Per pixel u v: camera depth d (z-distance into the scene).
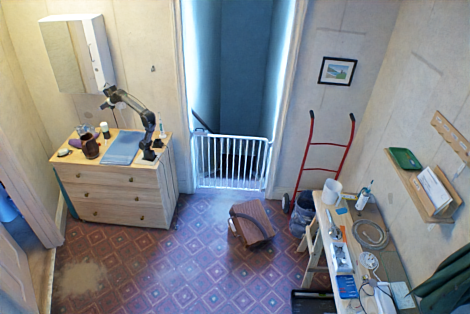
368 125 2.153
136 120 2.387
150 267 2.252
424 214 1.189
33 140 2.170
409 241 1.504
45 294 1.974
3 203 2.378
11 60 1.912
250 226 2.422
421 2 1.461
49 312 1.869
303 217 2.388
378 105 2.001
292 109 2.252
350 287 1.392
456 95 1.198
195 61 3.063
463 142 1.130
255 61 6.232
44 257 2.226
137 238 2.466
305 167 2.652
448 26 1.241
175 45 1.935
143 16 1.829
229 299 2.083
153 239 2.469
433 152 1.358
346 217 1.774
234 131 7.496
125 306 1.980
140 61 2.042
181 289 2.123
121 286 2.101
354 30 1.828
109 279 2.137
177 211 2.729
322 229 1.692
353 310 1.297
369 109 2.149
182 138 2.464
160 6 1.785
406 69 1.638
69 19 1.686
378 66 1.981
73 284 2.070
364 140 2.211
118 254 2.323
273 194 2.884
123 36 1.921
